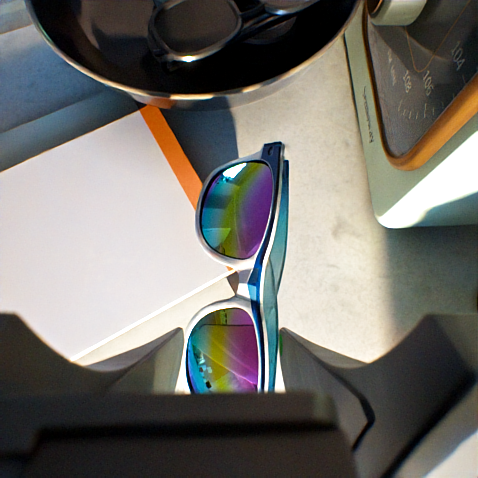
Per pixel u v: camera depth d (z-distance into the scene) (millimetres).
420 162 154
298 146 251
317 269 224
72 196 219
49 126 245
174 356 128
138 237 211
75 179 222
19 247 209
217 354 142
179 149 229
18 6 1470
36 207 217
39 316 197
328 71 271
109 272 205
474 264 225
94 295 201
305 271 223
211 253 151
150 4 269
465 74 121
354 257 226
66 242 210
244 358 136
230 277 222
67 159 227
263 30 211
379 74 194
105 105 250
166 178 223
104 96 253
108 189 221
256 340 134
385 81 190
